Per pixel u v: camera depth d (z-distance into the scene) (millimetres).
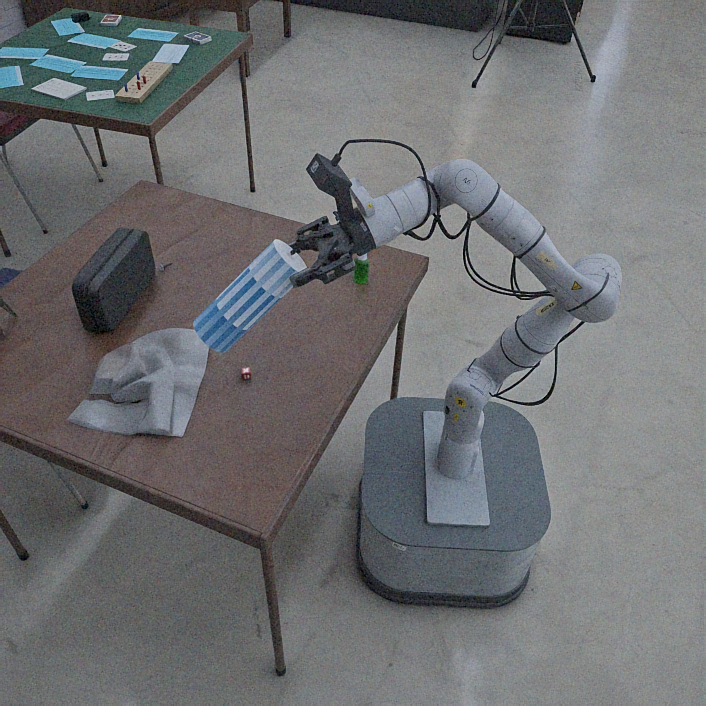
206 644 1686
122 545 1873
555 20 4615
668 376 2407
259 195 3186
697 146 3671
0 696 1586
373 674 1647
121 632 1701
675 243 3003
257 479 1186
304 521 1944
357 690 1619
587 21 5054
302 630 1719
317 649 1686
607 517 1983
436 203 1134
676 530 1959
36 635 1690
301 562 1852
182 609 1748
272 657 1668
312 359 1403
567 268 1125
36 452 1246
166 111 2206
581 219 3120
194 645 1684
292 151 3498
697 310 2675
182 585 1795
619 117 3899
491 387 1504
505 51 4576
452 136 3670
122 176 3272
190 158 3415
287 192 3212
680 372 2424
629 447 2172
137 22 2766
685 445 2185
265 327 1469
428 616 1754
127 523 1922
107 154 3420
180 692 1604
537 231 1117
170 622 1723
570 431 2213
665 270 2858
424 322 2576
